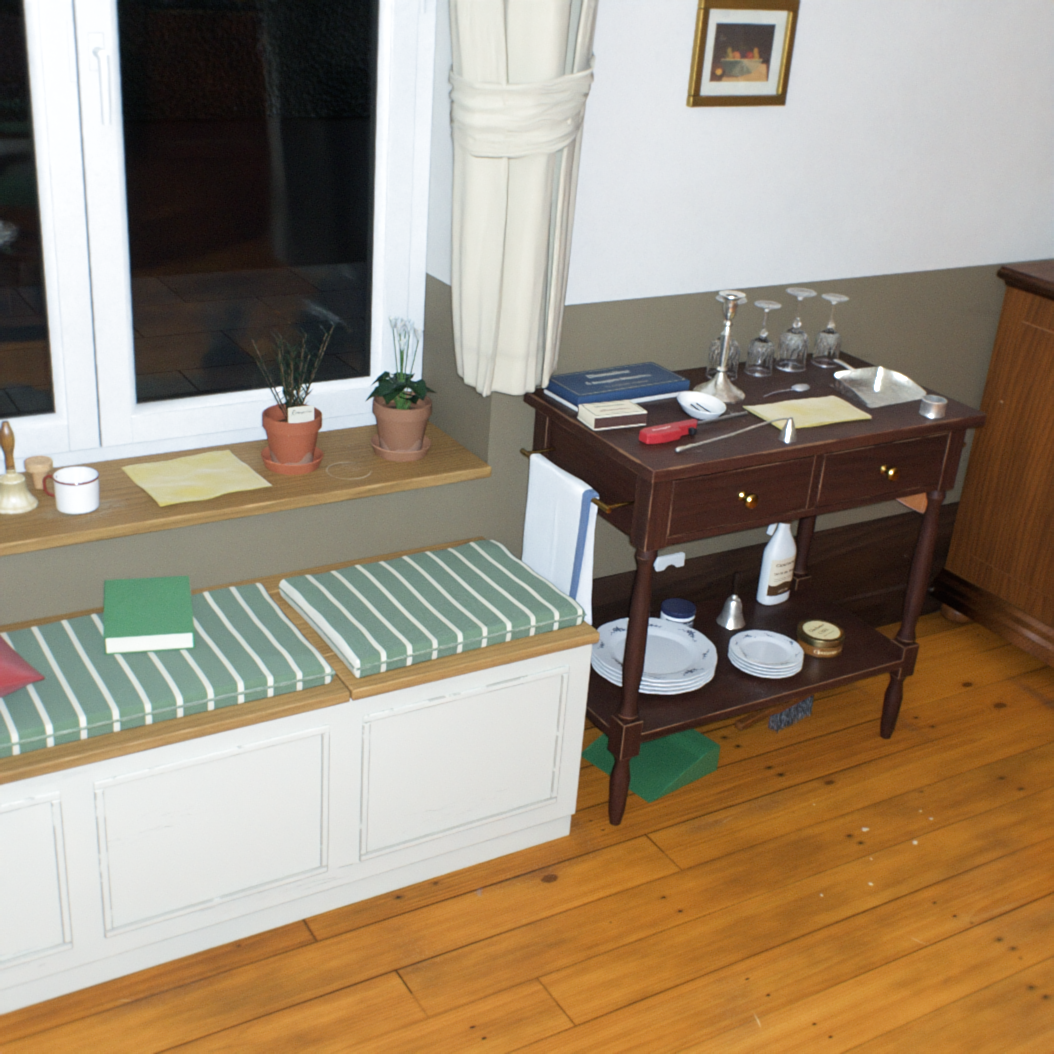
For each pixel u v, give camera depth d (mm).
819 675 2995
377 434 2873
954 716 3304
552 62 2314
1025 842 2871
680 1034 2320
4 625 2432
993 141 3217
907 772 3075
